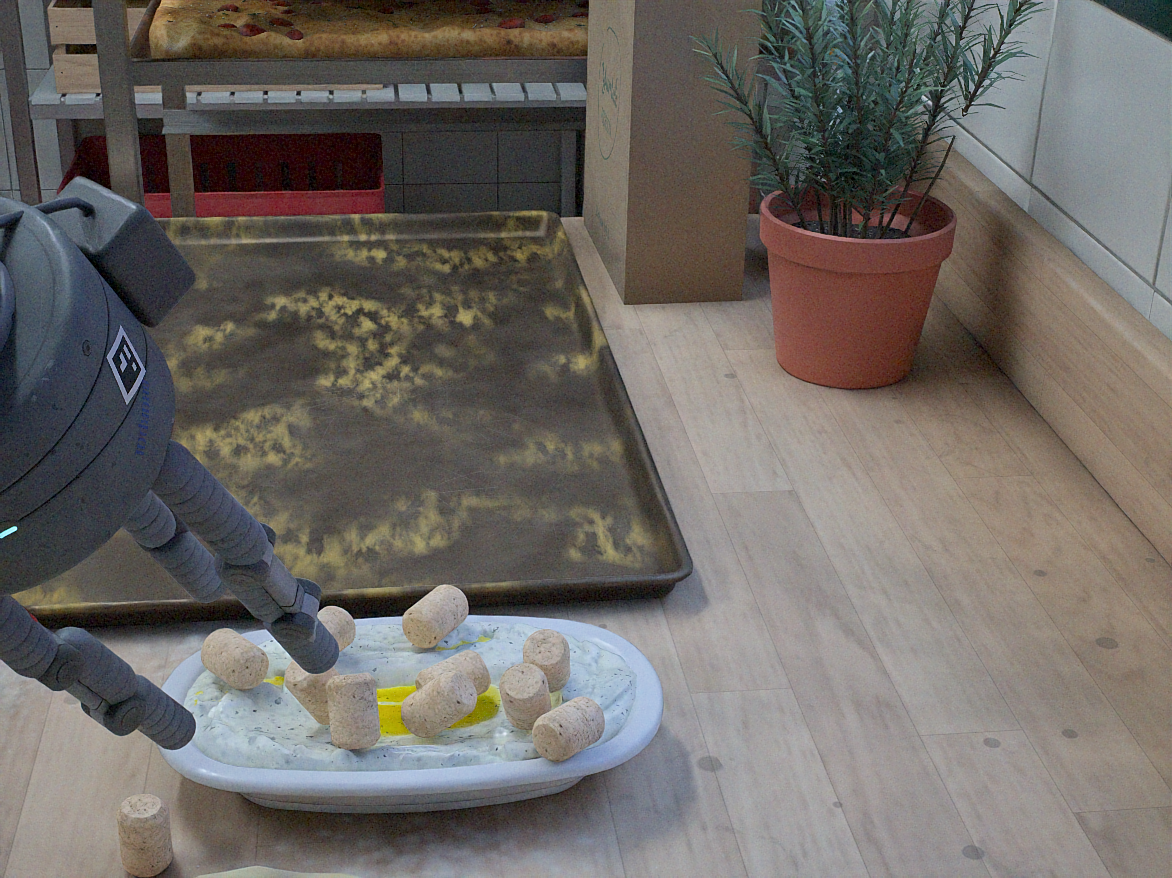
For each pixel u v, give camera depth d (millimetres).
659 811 734
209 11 1560
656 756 770
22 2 3390
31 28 3414
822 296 1109
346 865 698
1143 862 712
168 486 496
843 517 979
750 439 1069
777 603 892
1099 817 738
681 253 1263
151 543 602
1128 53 1030
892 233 1179
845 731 791
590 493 995
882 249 1080
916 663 844
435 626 769
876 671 837
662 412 1102
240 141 3519
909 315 1122
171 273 498
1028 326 1123
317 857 702
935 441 1073
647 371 1162
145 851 678
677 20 1191
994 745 784
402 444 1047
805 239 1092
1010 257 1150
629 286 1266
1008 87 1223
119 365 460
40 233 459
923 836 724
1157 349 957
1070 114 1118
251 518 533
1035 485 1022
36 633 528
